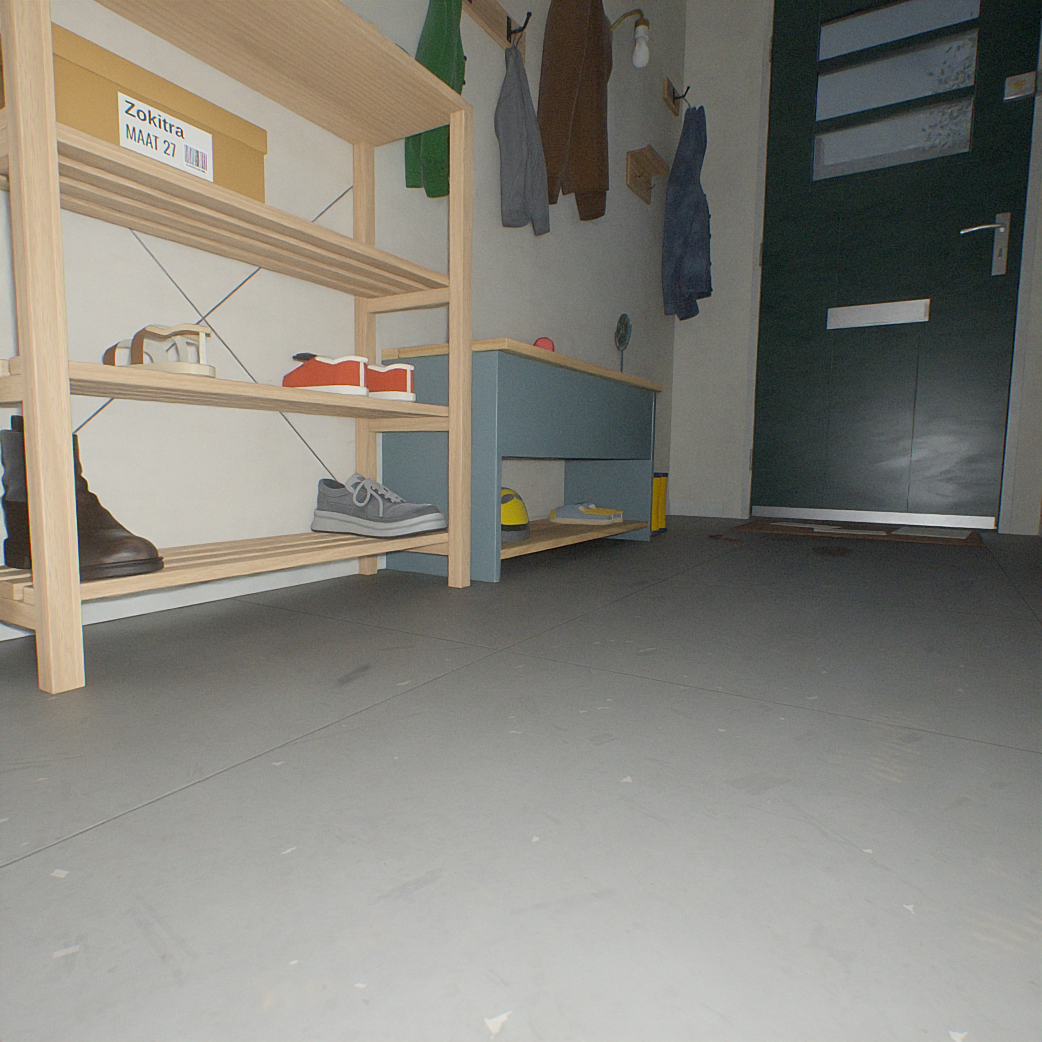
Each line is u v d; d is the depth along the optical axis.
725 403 2.836
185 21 0.921
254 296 1.124
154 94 0.746
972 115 2.337
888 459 2.537
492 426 1.256
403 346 1.445
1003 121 2.281
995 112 2.290
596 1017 0.284
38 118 0.612
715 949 0.325
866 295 2.533
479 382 1.263
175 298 1.008
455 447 1.206
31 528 0.650
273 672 0.731
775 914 0.351
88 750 0.533
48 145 0.621
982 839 0.424
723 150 2.762
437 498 1.337
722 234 2.789
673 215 2.630
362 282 1.171
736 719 0.616
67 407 0.648
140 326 0.966
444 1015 0.284
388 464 1.398
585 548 1.801
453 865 0.389
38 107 0.612
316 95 1.105
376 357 1.378
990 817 0.451
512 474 1.858
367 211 1.282
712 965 0.314
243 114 1.085
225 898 0.357
